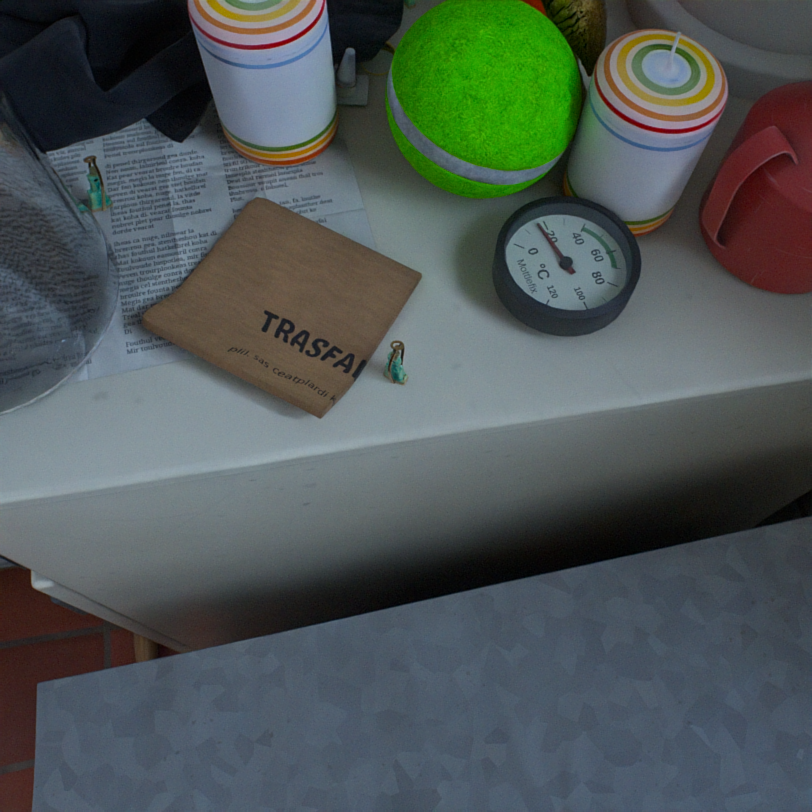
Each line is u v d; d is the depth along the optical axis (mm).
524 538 568
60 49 355
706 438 424
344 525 441
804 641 416
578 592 439
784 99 328
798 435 455
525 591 442
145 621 571
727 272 376
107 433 317
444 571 622
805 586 427
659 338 357
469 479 409
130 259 351
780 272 355
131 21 378
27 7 387
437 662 433
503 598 442
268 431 323
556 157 347
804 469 539
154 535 389
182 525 383
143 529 377
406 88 325
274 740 427
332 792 413
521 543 582
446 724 420
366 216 372
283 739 426
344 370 332
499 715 419
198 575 478
